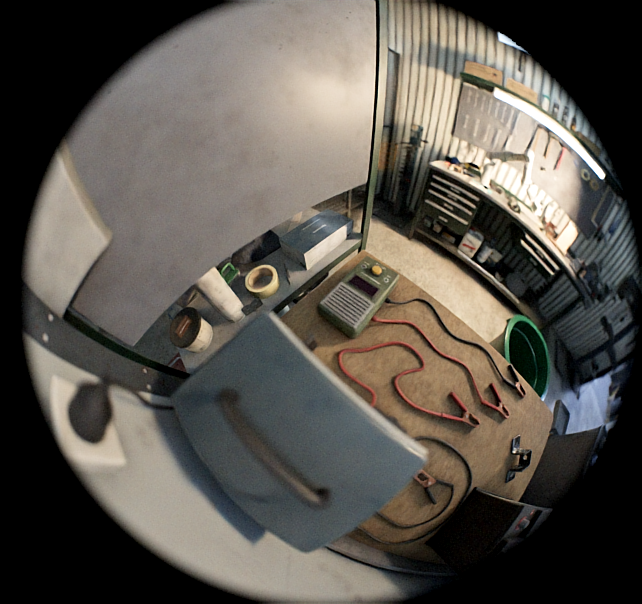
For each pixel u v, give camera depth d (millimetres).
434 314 394
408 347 354
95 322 96
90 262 62
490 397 264
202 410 140
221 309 376
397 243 1785
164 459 87
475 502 99
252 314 460
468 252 1428
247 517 95
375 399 286
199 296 496
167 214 149
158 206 132
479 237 1286
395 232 1892
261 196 250
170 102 51
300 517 80
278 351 184
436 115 982
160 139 79
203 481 109
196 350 374
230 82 80
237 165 184
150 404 95
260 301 460
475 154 1014
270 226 305
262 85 108
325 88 159
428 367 326
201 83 58
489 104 464
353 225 1954
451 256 1699
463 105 675
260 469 112
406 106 1108
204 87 65
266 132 174
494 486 118
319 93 164
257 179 223
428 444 236
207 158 145
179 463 104
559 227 628
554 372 781
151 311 192
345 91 181
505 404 243
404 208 2082
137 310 167
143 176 91
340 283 379
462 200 1065
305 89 146
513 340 797
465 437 227
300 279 521
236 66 63
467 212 1096
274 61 81
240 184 208
